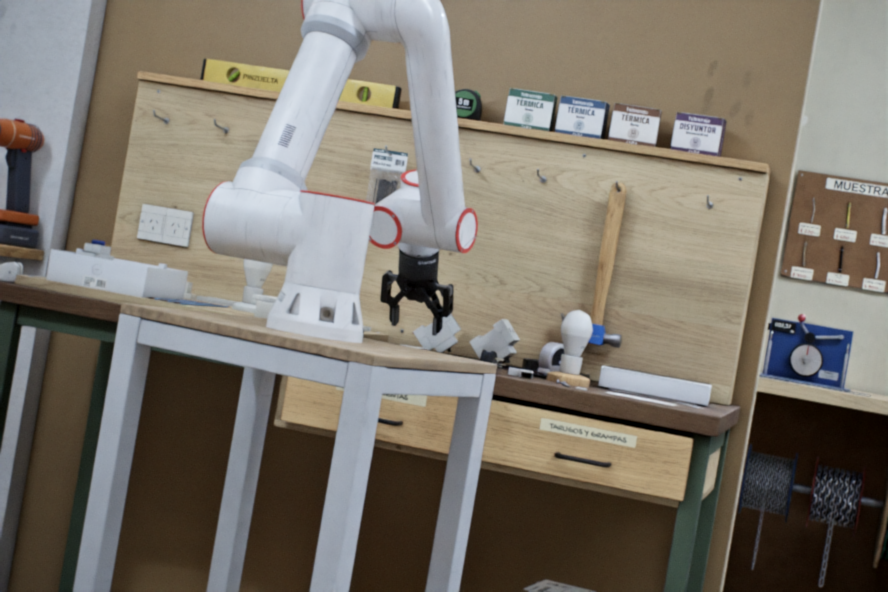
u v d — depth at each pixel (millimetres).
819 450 5343
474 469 2479
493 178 3244
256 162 2475
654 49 3276
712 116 3166
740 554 5392
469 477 2468
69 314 3020
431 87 2611
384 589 3371
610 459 2739
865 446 5307
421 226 2752
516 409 2781
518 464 2777
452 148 2675
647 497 2741
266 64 3479
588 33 3310
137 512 3513
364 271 3303
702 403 2915
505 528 3313
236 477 2663
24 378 3514
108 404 2369
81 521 3481
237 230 2441
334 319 2372
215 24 3512
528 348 3214
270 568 3434
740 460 3203
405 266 2929
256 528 3445
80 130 3558
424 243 2768
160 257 3415
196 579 3474
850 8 5402
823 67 5416
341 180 3323
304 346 2214
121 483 2375
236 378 3469
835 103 5402
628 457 2731
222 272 3379
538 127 3252
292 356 2224
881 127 5363
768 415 5387
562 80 3320
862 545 5298
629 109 3205
